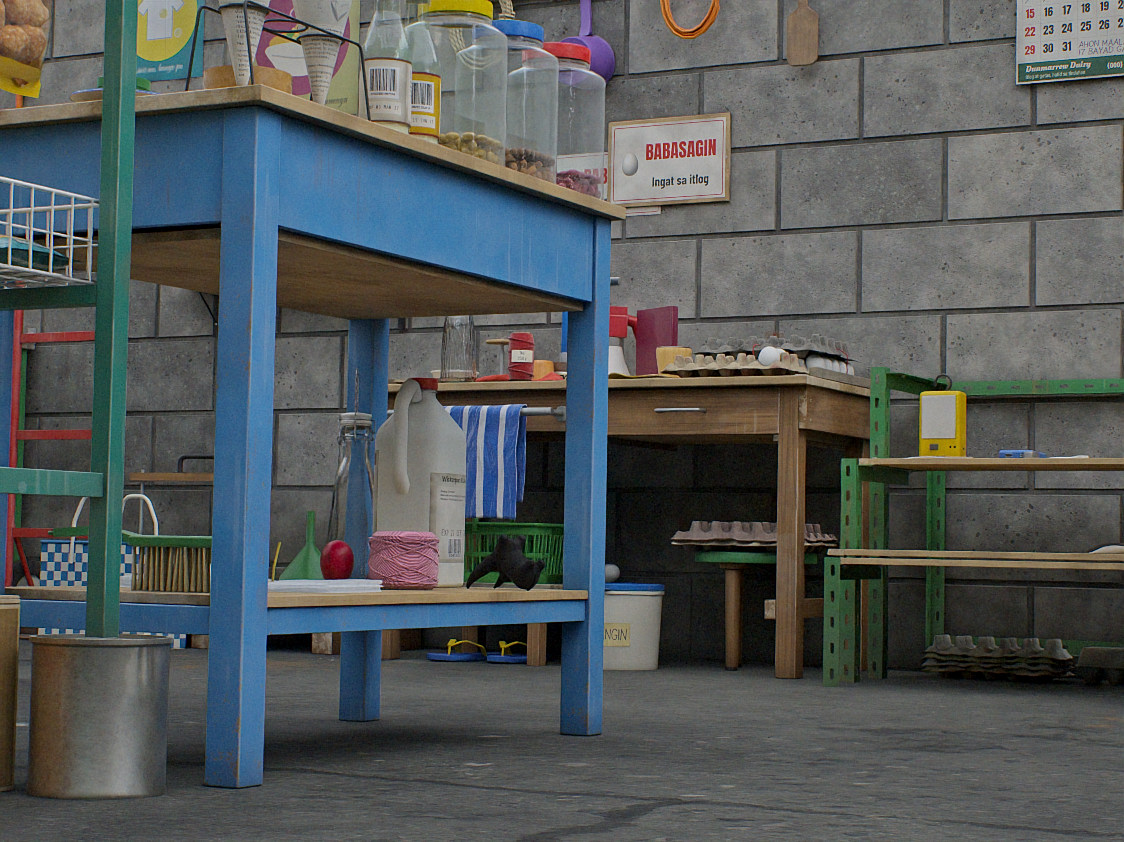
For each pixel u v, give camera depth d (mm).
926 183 4853
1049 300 4705
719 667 4793
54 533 2535
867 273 4905
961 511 4766
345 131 2434
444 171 2647
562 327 5129
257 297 2288
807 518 4933
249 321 2280
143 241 2409
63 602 2382
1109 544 4034
